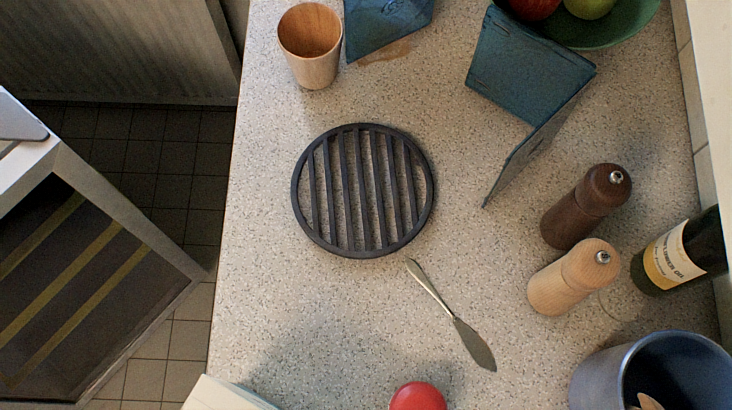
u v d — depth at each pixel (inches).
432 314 28.41
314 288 28.82
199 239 66.41
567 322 28.27
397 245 28.76
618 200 23.38
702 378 23.71
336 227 29.80
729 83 6.62
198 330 63.21
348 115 31.79
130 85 62.95
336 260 29.26
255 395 25.72
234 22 58.71
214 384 20.98
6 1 50.51
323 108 31.93
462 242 29.54
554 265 25.28
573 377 27.00
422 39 33.30
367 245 28.78
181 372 61.84
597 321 28.29
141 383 61.50
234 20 58.41
